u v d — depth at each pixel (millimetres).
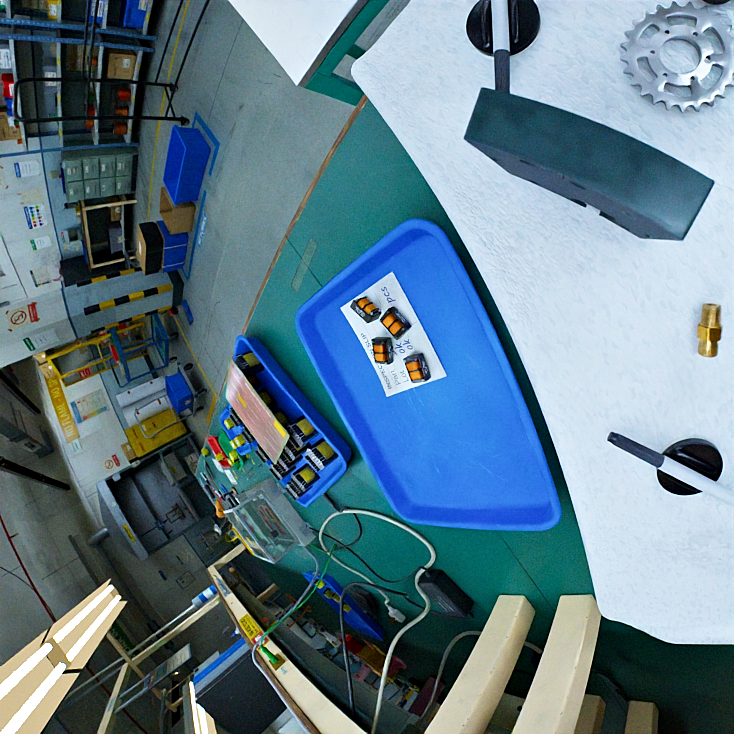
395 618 639
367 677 4667
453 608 419
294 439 496
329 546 739
